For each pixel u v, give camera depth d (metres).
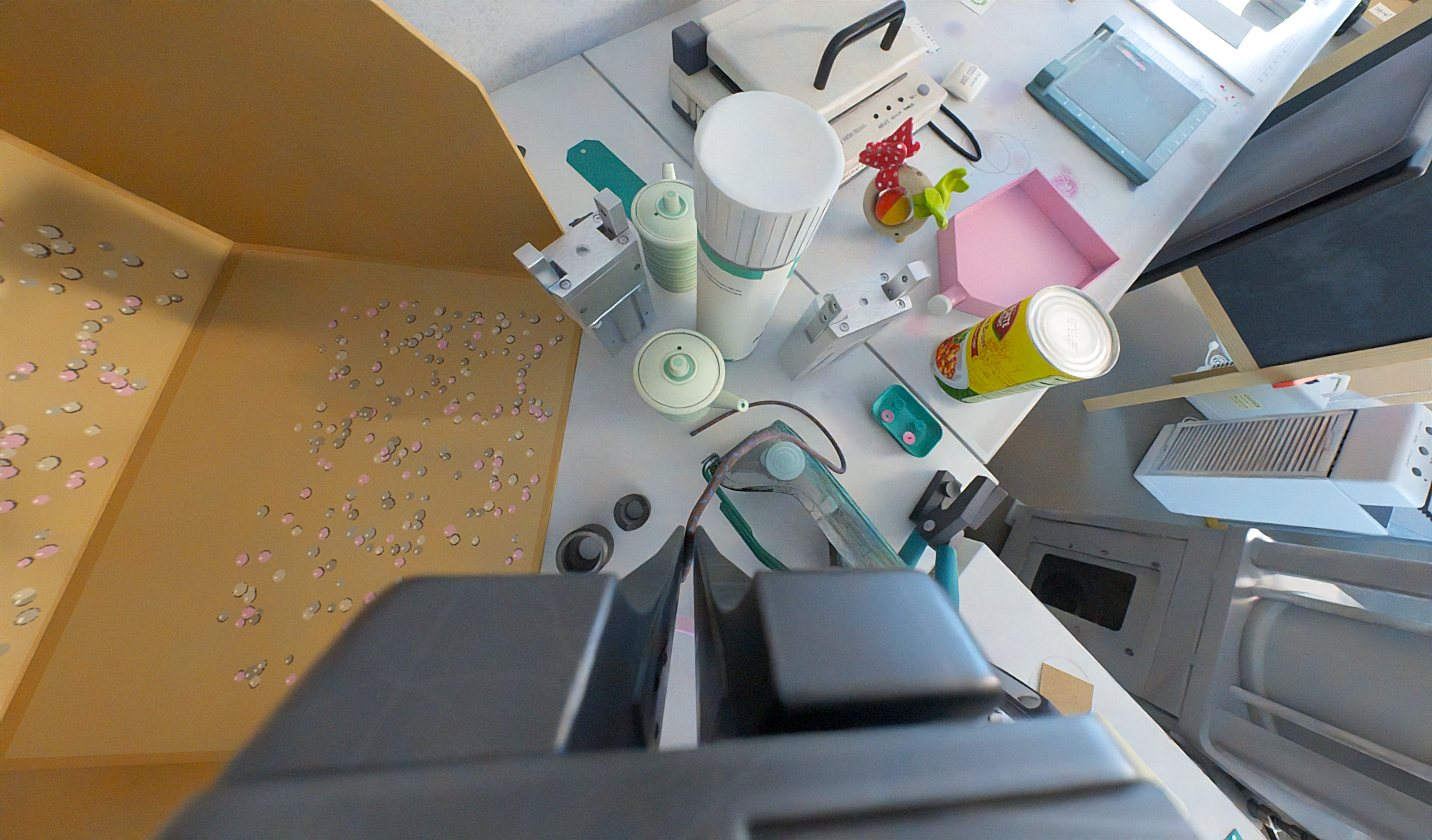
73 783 0.184
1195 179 0.452
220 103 0.161
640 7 0.378
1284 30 0.570
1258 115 0.506
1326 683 0.503
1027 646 0.279
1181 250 0.447
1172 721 0.575
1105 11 0.522
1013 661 0.275
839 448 0.276
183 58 0.143
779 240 0.138
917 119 0.358
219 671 0.210
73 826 0.164
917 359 0.331
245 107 0.163
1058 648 0.282
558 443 0.267
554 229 0.239
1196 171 0.456
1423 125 0.311
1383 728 0.455
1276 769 0.480
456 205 0.220
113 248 0.218
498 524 0.248
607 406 0.283
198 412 0.241
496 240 0.254
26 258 0.190
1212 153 0.470
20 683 0.198
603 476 0.269
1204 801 0.268
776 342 0.317
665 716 0.237
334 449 0.247
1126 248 0.404
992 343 0.261
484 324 0.282
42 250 0.195
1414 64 0.387
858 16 0.327
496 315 0.285
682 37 0.297
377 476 0.246
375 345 0.267
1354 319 0.779
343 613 0.224
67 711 0.198
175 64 0.146
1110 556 0.795
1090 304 0.247
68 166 0.201
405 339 0.271
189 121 0.171
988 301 0.327
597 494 0.266
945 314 0.348
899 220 0.328
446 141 0.175
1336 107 0.438
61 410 0.204
